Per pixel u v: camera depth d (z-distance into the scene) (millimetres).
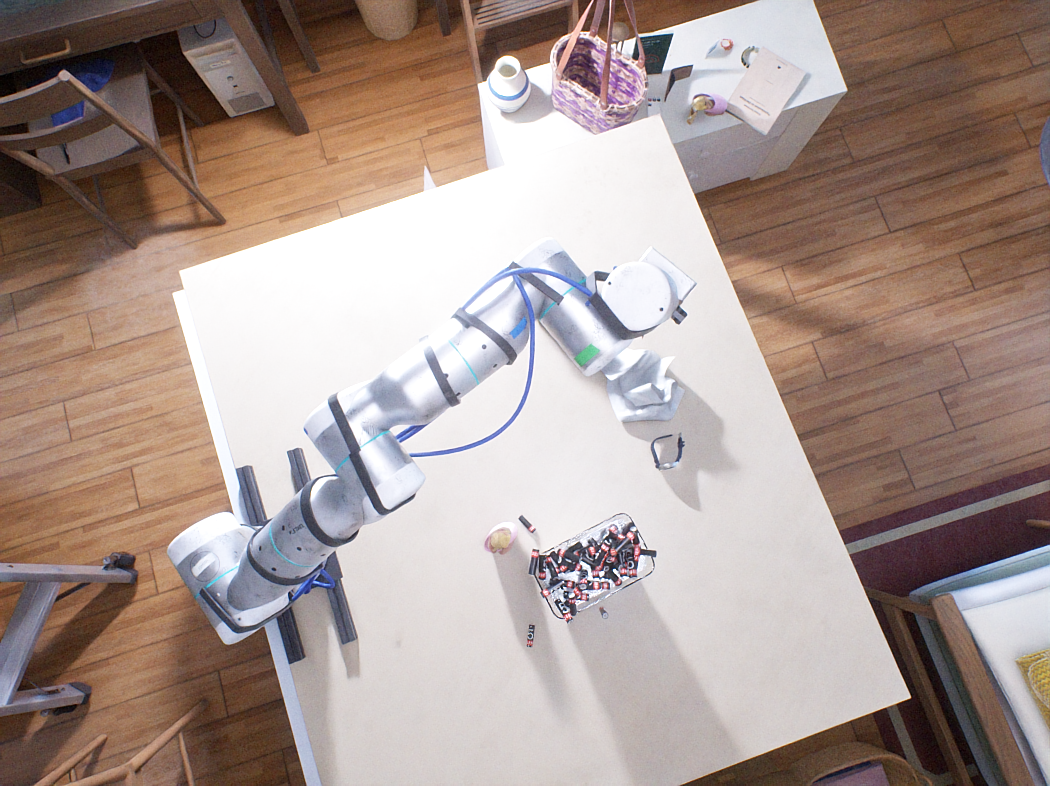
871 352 2444
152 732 2234
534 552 1268
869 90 2623
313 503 975
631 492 1578
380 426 965
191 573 1107
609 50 1712
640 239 1687
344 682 1508
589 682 1506
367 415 951
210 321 1655
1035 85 2622
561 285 989
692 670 1509
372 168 2578
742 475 1584
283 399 1620
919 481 2363
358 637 1525
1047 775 1666
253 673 2264
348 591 1542
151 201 2558
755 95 2077
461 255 1682
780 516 1567
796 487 1578
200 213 2549
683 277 1056
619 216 1697
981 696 1701
